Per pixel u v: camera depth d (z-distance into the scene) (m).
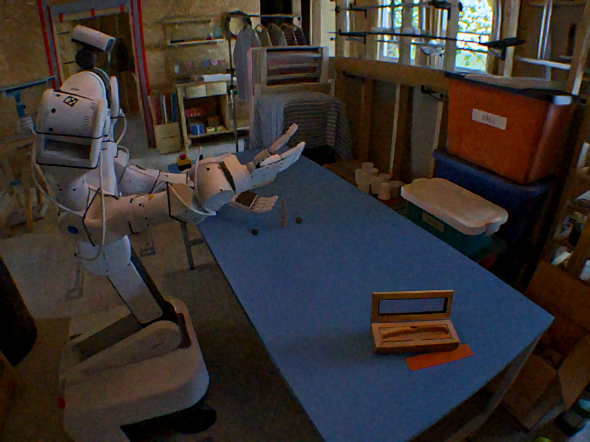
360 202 1.452
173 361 1.152
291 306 0.918
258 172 0.819
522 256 1.589
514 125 1.296
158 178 1.160
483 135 1.467
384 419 0.619
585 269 1.635
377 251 1.135
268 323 0.864
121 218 0.770
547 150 1.321
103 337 1.217
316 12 2.990
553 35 2.630
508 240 1.485
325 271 1.048
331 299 0.939
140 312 1.108
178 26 4.074
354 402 0.659
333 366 0.743
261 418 1.333
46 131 0.584
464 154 1.611
